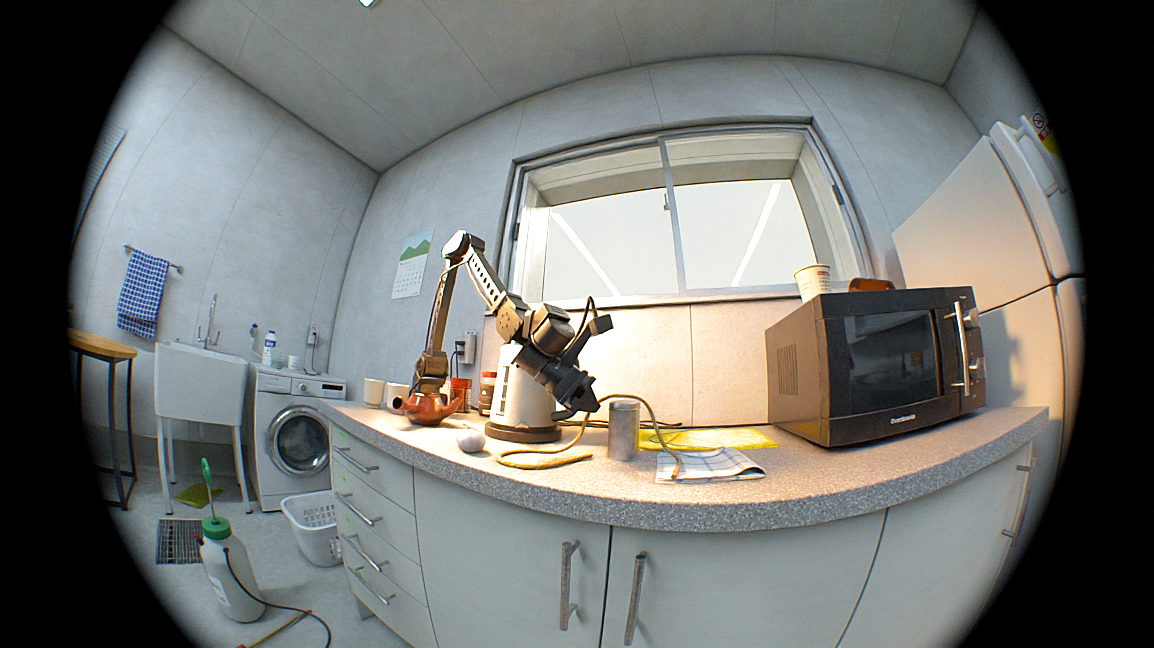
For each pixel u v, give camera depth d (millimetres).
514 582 318
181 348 546
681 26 984
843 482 196
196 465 503
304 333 1555
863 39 569
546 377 457
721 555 241
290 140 1248
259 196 1112
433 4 810
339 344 1707
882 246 642
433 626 333
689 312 887
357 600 435
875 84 691
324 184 1653
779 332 567
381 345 1453
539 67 1346
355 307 1706
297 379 1092
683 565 253
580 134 1280
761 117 956
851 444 312
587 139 1272
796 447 383
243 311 1069
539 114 1461
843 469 230
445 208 1525
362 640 315
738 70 1045
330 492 927
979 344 172
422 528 403
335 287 1845
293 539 624
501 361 625
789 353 502
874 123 693
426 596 360
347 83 1153
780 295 764
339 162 1753
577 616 269
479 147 1586
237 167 877
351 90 1222
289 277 1437
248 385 1000
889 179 647
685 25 972
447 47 1118
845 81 780
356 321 1653
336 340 1745
